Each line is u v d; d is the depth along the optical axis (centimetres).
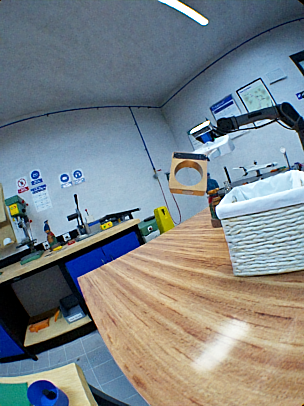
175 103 254.5
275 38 65.3
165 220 148.3
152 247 89.1
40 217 156.3
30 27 35.8
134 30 92.2
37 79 107.3
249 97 151.6
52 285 149.3
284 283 23.5
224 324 22.7
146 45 120.8
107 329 31.8
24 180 149.1
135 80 189.0
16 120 143.2
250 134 176.1
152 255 76.9
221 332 21.1
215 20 77.3
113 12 59.8
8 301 98.4
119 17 68.6
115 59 132.8
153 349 22.4
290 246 24.2
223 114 195.0
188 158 45.9
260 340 14.6
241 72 140.1
